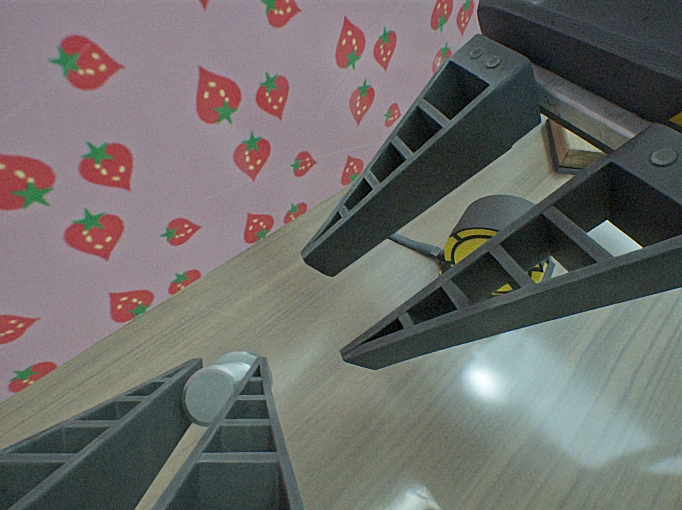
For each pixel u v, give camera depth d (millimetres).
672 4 75
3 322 232
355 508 210
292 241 358
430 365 266
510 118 114
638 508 202
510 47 117
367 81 339
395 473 221
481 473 218
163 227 275
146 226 265
